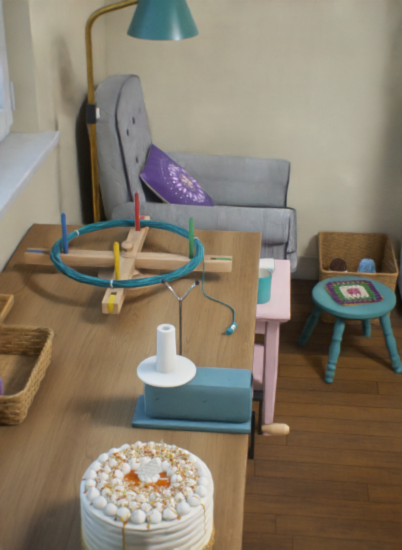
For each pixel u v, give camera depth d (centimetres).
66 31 299.8
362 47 359.9
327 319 367.8
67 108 305.4
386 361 342.4
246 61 366.1
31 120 268.8
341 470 284.4
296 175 384.9
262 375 303.6
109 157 314.2
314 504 270.1
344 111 371.4
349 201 387.9
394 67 362.2
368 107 369.9
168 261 229.3
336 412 312.3
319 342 354.6
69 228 261.8
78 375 191.6
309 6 354.9
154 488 142.1
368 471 284.1
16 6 255.0
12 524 151.0
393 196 385.3
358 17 355.2
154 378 171.4
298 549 253.5
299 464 286.8
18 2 254.4
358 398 320.1
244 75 368.5
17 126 270.0
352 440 298.2
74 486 159.6
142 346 202.4
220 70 368.5
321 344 353.2
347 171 382.2
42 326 195.3
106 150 313.2
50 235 257.2
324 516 265.5
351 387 326.3
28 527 150.4
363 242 392.5
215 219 315.5
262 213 316.4
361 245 393.1
